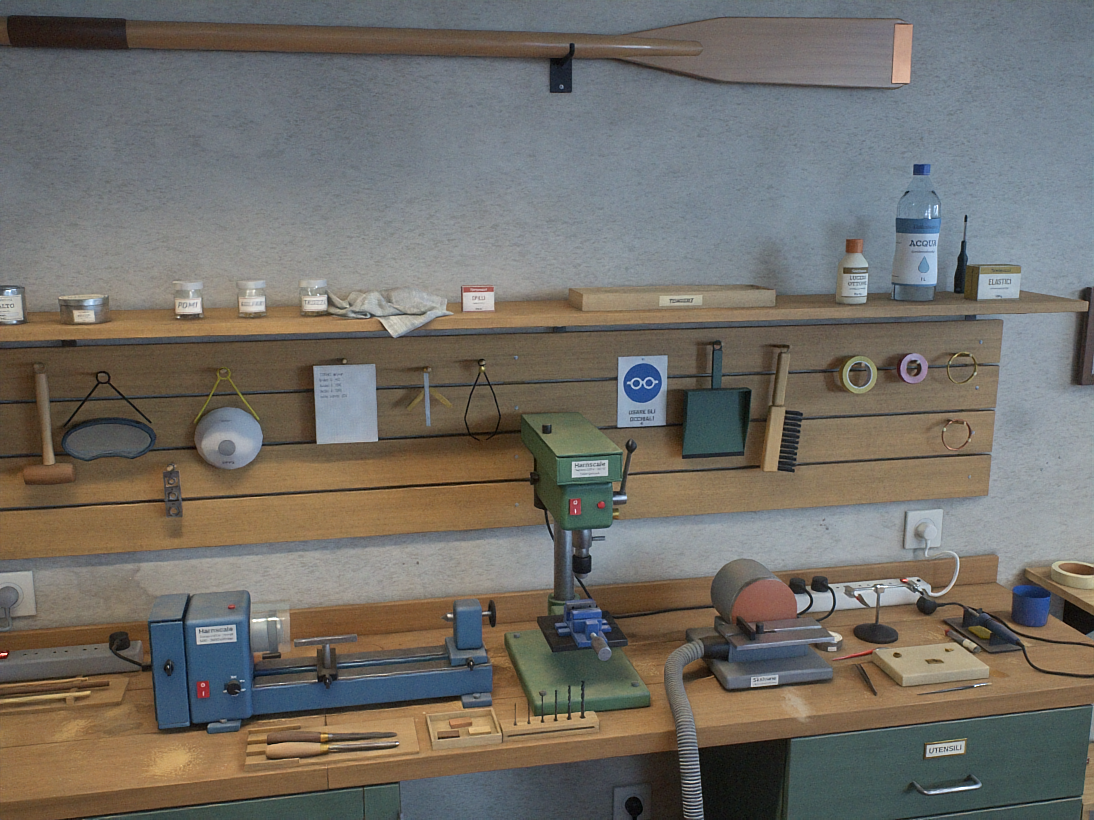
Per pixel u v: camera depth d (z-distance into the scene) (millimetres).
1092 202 2311
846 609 2277
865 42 2100
